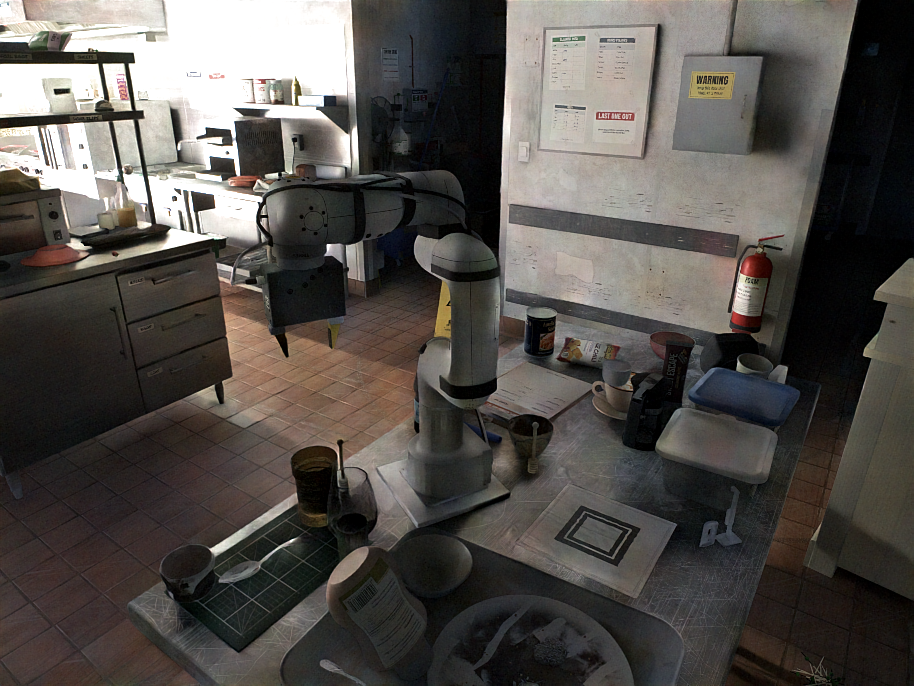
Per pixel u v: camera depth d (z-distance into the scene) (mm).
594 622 853
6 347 2313
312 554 1002
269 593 924
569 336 1854
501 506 1121
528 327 1700
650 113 3220
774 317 3193
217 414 3196
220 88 5066
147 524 2408
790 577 2169
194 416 3176
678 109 3037
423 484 1116
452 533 1054
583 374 1619
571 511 1108
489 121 6963
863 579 2157
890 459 1919
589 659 810
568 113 3458
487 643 836
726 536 1040
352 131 4413
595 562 991
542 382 1566
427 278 5351
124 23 4933
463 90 6831
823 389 3492
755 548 1021
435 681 769
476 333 922
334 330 953
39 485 2625
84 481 2656
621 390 1378
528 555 1006
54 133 5234
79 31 5962
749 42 2861
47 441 2519
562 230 3702
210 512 2482
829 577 2167
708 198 3192
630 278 3577
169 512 2475
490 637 845
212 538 2340
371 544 1028
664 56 3092
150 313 2769
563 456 1270
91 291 2530
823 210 6795
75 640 1901
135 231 2906
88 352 2577
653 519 1088
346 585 721
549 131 3558
